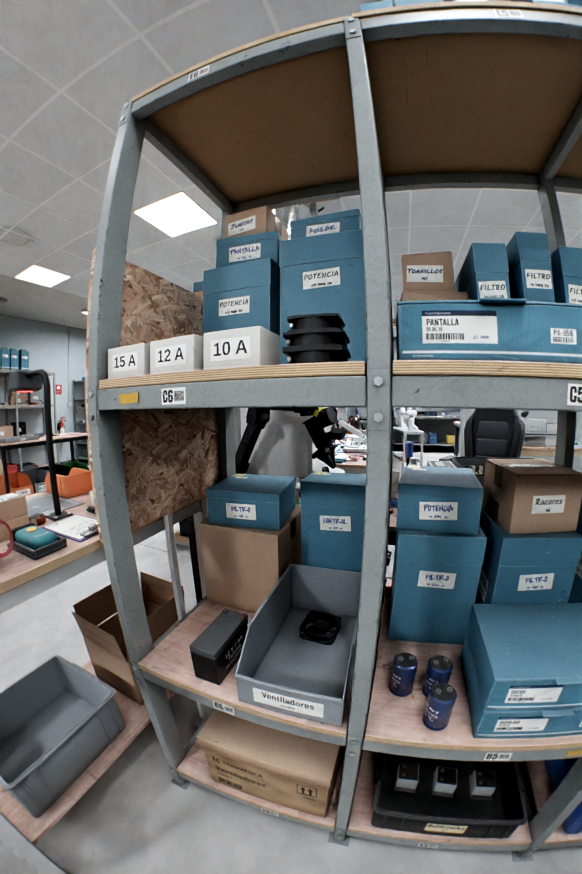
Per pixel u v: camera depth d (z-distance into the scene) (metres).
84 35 0.671
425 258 0.643
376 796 0.493
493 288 0.551
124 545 0.583
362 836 0.460
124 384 0.499
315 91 0.487
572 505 0.564
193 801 0.585
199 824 0.515
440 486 0.641
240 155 0.698
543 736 0.340
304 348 0.426
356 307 0.631
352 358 0.644
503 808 0.439
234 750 0.547
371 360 0.373
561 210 1.950
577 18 0.190
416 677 0.550
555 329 0.312
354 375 0.384
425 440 7.436
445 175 0.734
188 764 0.641
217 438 0.997
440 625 0.644
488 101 0.448
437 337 0.361
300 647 0.663
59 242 2.488
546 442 2.573
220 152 0.678
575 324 0.302
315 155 0.709
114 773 0.622
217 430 0.996
